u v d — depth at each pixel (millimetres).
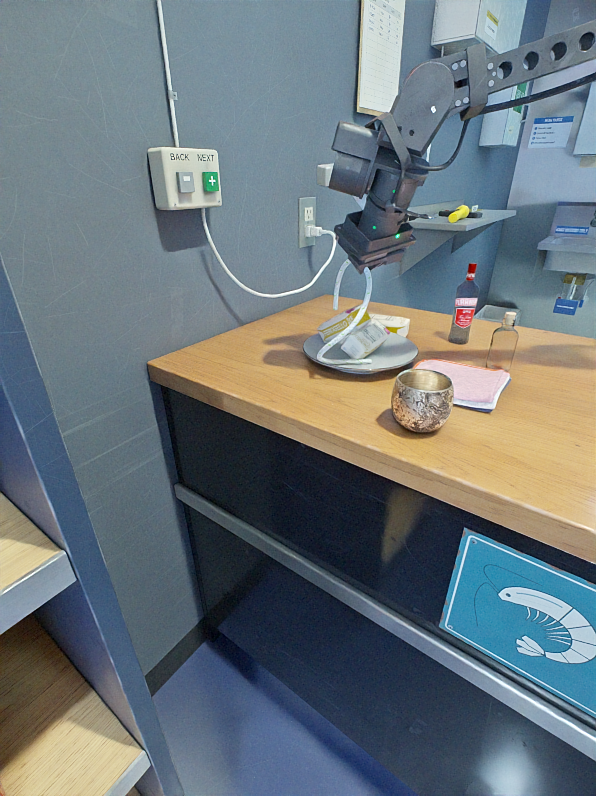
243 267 909
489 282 2829
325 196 1075
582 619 456
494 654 555
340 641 777
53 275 604
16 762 481
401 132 472
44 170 558
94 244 638
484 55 438
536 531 427
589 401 613
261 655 1025
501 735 610
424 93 452
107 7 563
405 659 678
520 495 436
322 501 648
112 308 691
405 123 467
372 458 524
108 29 572
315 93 937
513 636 523
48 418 281
